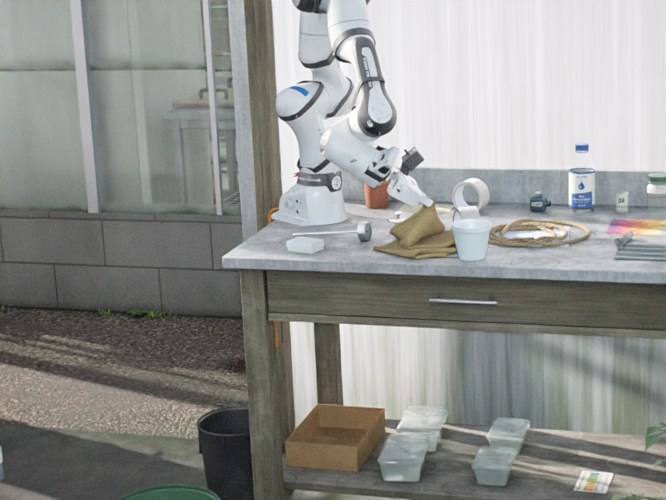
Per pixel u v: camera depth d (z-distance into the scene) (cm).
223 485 414.1
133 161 618.1
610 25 403.4
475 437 410.7
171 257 613.3
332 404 432.8
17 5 615.4
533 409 439.9
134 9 599.8
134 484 443.4
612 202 398.4
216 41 1239.9
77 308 633.6
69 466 459.7
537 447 401.3
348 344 452.6
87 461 463.1
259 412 375.4
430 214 360.2
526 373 437.5
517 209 399.4
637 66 404.1
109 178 623.6
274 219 442.3
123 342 585.5
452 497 372.7
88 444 477.5
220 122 603.0
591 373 431.4
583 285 341.4
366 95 349.3
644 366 426.0
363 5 360.9
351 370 454.6
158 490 378.5
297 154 441.2
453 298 351.9
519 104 416.9
